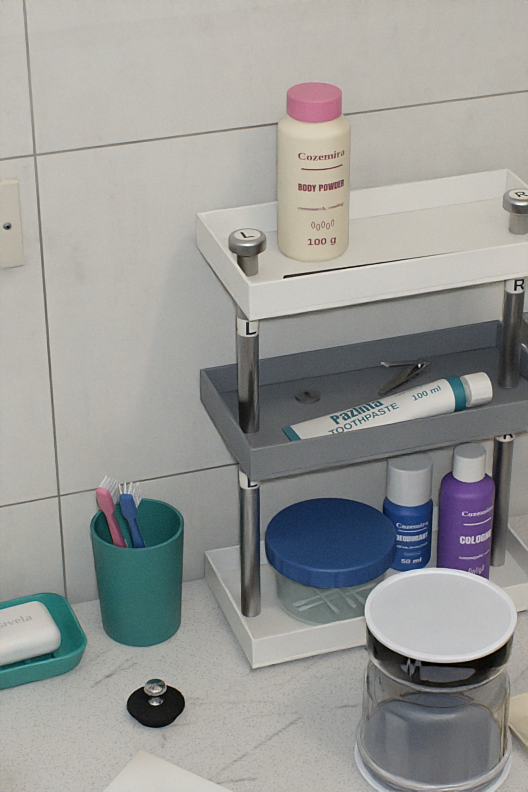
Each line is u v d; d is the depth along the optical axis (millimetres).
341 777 1382
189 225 1448
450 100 1469
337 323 1536
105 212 1419
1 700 1460
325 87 1360
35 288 1431
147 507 1526
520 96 1488
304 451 1394
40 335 1452
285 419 1462
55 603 1539
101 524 1512
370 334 1552
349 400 1487
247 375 1415
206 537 1598
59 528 1545
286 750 1408
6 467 1500
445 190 1475
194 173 1428
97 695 1465
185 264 1463
